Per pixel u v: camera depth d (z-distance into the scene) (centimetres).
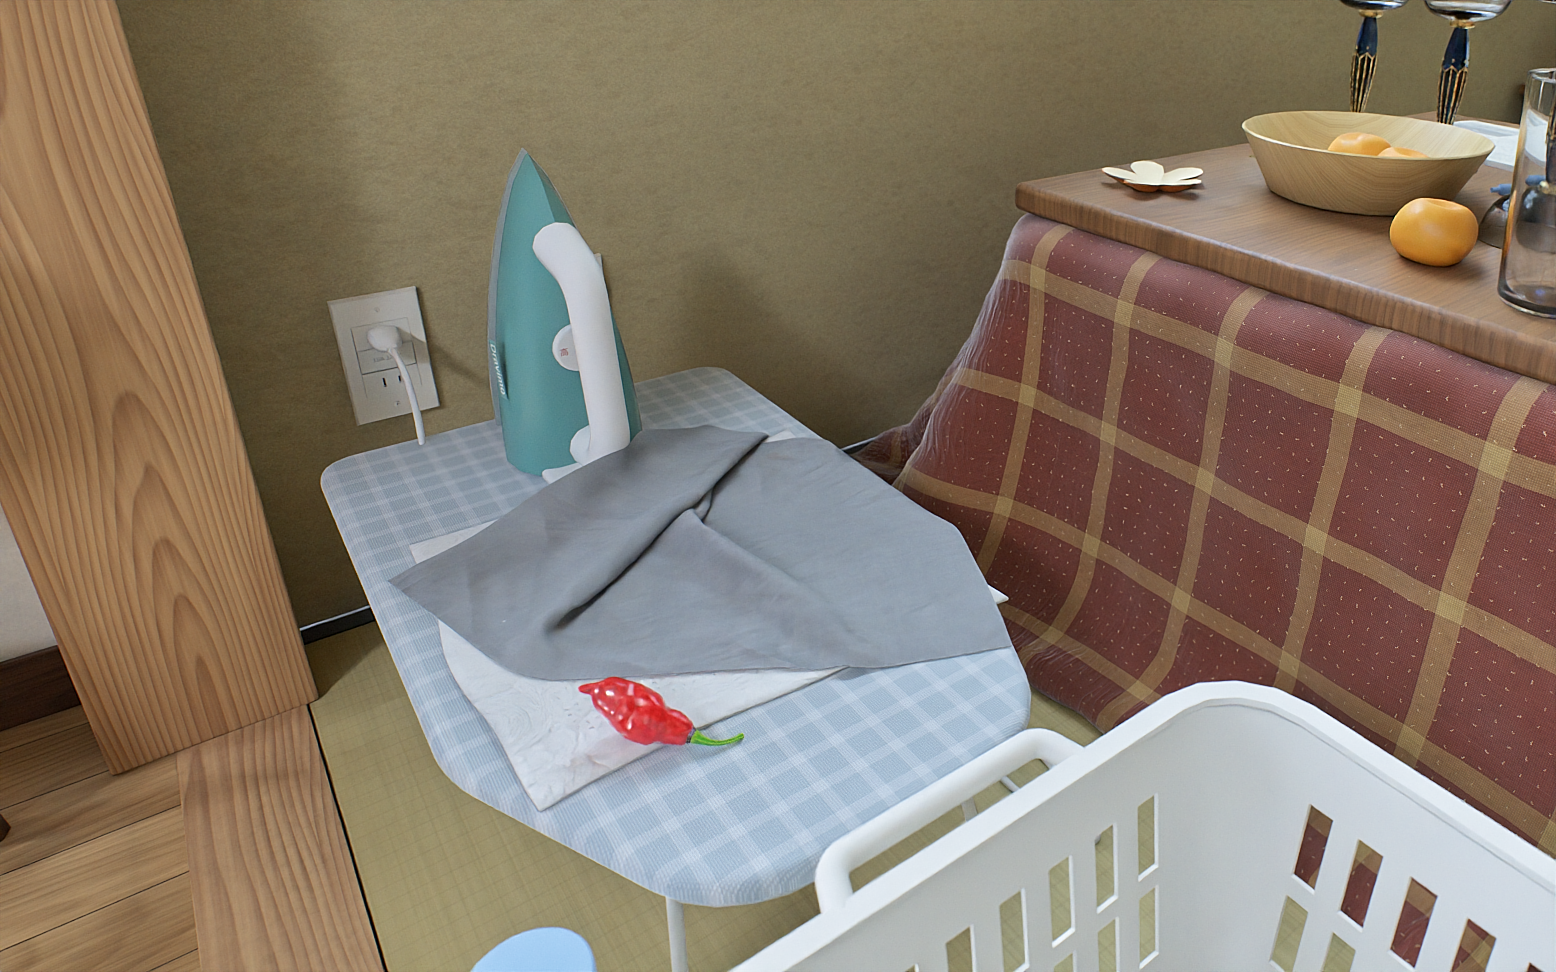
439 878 71.5
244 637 82.1
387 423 95.7
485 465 84.6
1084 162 144.5
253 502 79.6
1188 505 86.1
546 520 75.9
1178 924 57.8
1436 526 69.0
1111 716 85.2
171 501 76.1
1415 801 48.7
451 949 66.6
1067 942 51.3
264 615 82.5
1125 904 54.0
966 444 98.3
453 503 79.0
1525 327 66.9
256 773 79.5
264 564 81.4
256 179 83.5
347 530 75.4
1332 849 52.5
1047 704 89.5
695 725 57.6
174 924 67.7
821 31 112.4
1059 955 51.1
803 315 122.1
